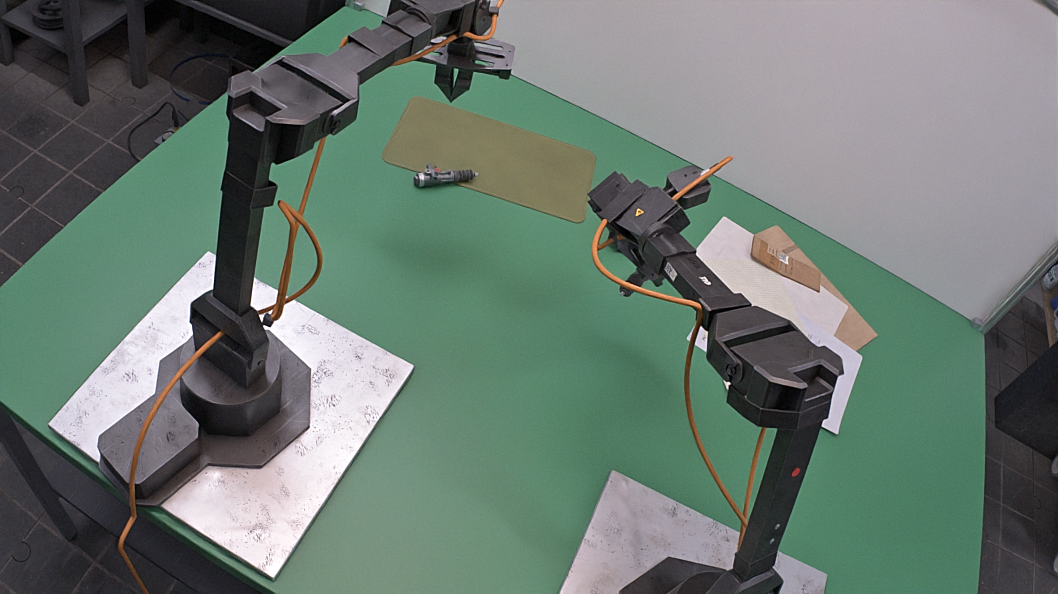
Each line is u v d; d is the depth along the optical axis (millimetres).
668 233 848
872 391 1290
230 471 896
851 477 1159
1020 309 2847
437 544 927
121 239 1069
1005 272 1395
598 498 1026
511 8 1468
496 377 1104
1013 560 2027
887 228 1456
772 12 1269
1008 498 2180
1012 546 2060
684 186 968
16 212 1857
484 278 1212
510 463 1024
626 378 1165
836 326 1360
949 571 1091
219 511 861
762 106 1400
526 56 1531
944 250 1429
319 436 960
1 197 1871
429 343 1109
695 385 1192
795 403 669
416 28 818
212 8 1944
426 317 1136
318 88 731
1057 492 2259
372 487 950
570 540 977
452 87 1085
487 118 1459
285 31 1913
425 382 1067
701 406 1169
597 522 989
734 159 1502
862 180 1412
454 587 898
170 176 1169
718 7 1304
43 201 1906
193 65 2405
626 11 1381
